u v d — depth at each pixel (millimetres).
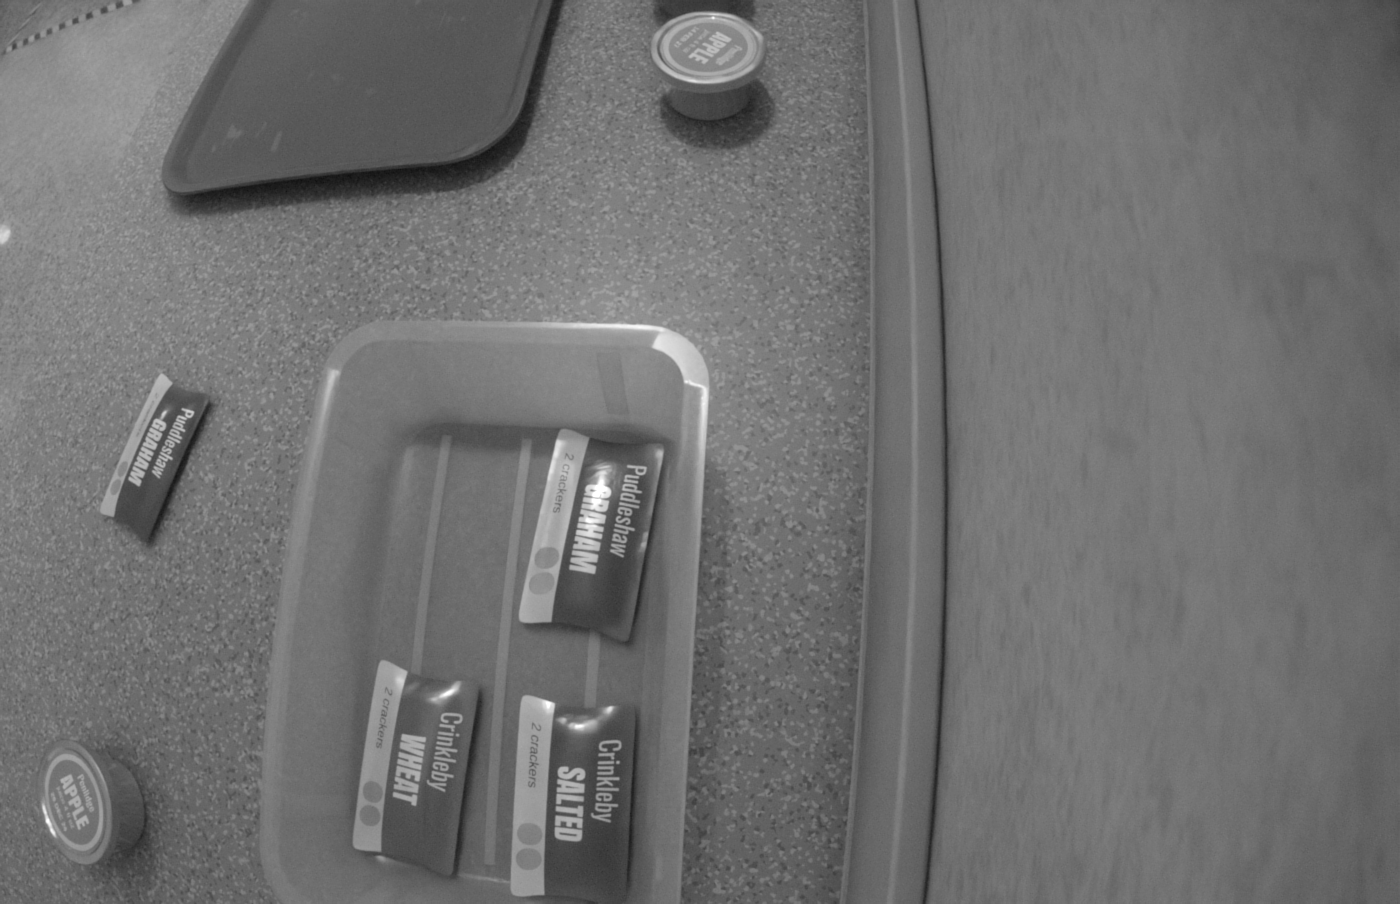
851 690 401
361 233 494
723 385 457
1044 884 174
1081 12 189
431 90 535
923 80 414
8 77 1941
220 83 544
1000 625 247
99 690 384
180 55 579
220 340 467
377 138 519
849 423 450
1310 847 81
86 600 403
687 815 378
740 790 383
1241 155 117
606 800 367
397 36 560
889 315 419
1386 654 75
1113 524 172
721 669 404
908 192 385
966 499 303
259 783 373
